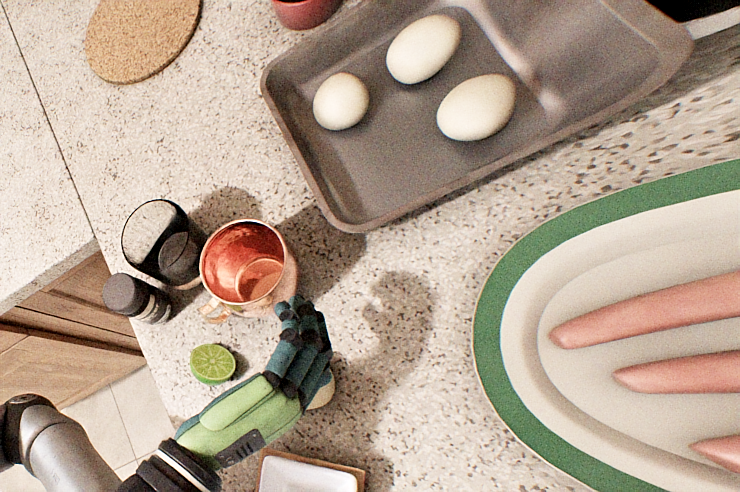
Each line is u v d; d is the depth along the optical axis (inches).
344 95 19.22
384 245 19.26
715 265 15.47
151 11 26.38
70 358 47.05
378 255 19.30
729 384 14.45
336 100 19.38
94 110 27.59
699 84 16.60
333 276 19.97
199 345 22.18
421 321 18.20
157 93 25.72
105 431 64.58
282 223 21.35
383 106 20.11
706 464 14.91
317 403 18.23
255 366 20.82
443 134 18.86
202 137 23.98
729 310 14.66
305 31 22.36
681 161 16.27
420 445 17.53
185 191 23.92
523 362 16.09
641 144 16.61
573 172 16.98
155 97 25.74
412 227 18.88
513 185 17.56
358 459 18.41
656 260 15.77
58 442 20.01
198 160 23.87
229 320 21.71
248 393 13.84
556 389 15.90
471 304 17.52
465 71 18.91
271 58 22.95
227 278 21.43
